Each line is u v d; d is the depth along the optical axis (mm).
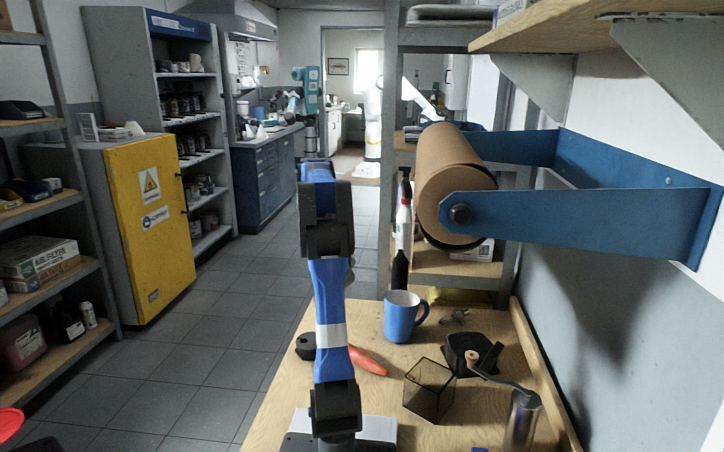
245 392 1994
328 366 629
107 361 2184
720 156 425
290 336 2424
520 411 660
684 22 303
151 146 2348
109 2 2623
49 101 2236
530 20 398
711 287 427
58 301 2049
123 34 2418
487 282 1170
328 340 631
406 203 1192
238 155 3622
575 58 829
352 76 8508
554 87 856
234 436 1754
